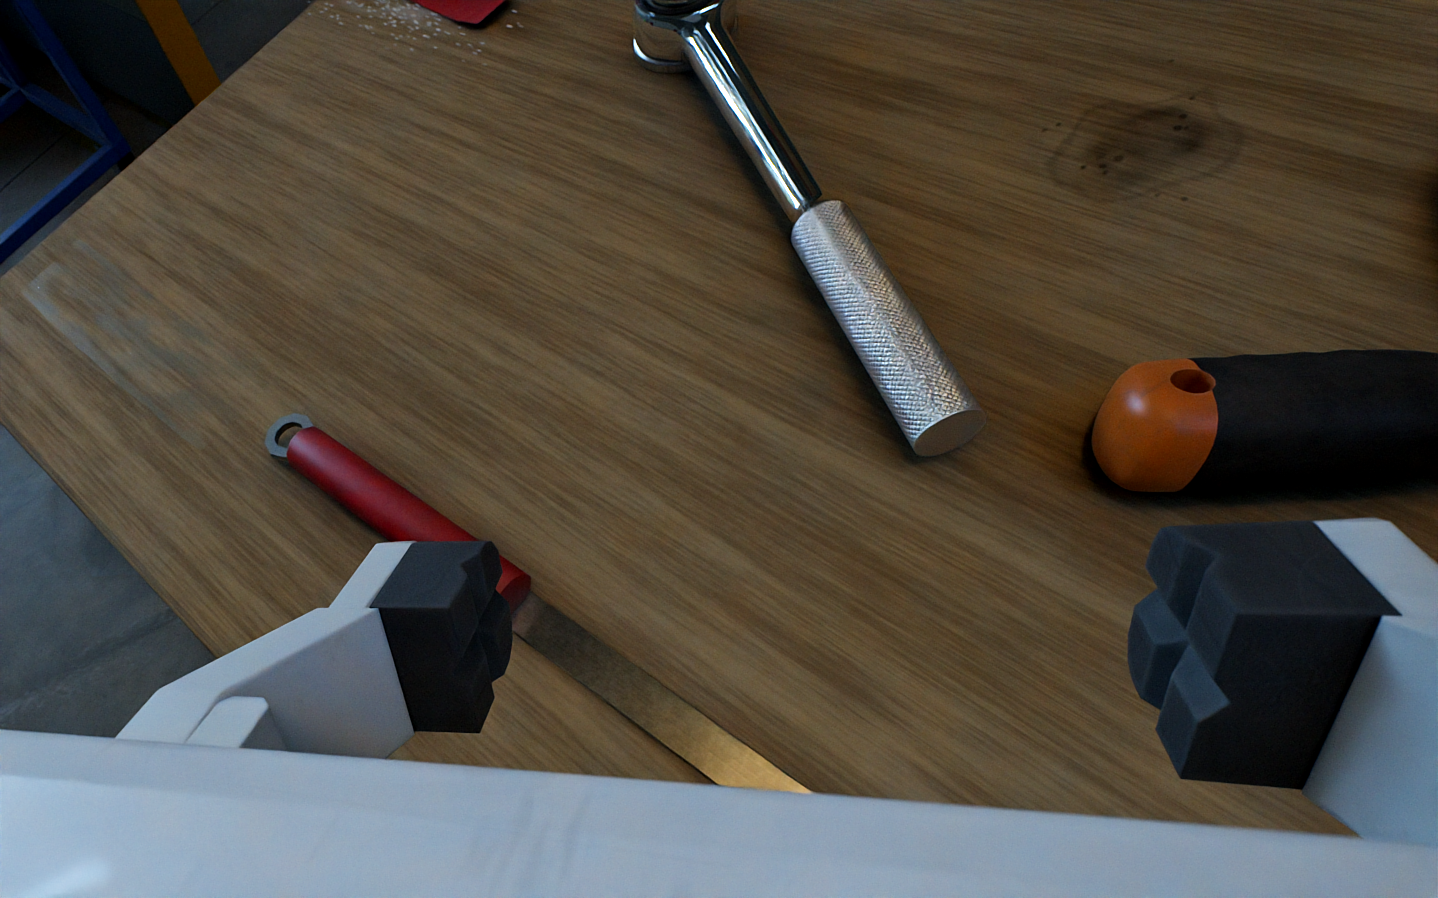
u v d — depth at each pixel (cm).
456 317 33.5
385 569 9.9
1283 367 20.9
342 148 40.2
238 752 6.3
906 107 31.6
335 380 33.9
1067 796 20.9
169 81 176.2
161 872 5.3
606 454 28.9
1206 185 26.8
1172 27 29.7
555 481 29.0
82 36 194.6
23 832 5.9
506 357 31.9
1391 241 24.4
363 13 44.6
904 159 30.6
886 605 24.1
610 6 39.0
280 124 42.5
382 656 9.5
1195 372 21.4
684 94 35.2
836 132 32.0
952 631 23.3
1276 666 6.7
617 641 25.9
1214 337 24.7
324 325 35.5
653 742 24.3
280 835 5.4
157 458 34.9
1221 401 20.7
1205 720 7.1
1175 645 7.8
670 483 27.7
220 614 30.7
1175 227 26.5
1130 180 27.6
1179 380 21.7
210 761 6.2
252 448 33.7
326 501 31.5
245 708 7.9
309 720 9.0
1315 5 28.4
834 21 34.5
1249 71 28.1
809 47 34.3
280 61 44.9
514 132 37.2
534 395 30.8
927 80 31.8
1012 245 27.8
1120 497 23.5
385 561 10.1
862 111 32.1
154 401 36.5
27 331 41.2
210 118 44.5
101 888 5.3
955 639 23.2
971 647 23.0
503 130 37.5
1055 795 21.0
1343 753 6.7
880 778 22.3
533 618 26.8
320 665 8.9
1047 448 24.7
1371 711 6.4
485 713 10.1
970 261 28.0
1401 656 6.1
